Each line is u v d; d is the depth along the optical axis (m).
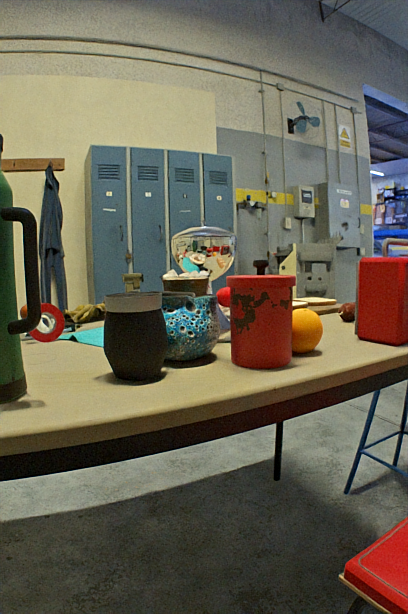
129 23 2.744
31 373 0.469
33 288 0.349
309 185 3.770
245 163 3.416
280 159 3.578
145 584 0.864
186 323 0.495
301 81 3.535
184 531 1.104
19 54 2.408
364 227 4.196
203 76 3.118
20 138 2.551
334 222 3.760
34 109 2.556
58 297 2.759
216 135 3.254
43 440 0.303
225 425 0.447
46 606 0.741
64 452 0.361
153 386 0.418
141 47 2.833
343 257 4.091
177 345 0.491
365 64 3.988
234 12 3.146
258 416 0.468
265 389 0.406
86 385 0.422
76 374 0.467
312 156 3.748
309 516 1.143
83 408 0.350
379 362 0.495
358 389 0.555
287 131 3.577
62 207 2.779
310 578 0.856
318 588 0.813
